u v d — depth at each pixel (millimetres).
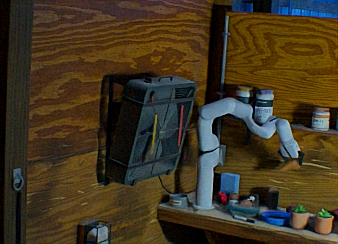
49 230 3286
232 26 4285
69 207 3399
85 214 3521
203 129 4055
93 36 3394
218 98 4478
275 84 4182
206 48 4411
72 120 3337
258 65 4225
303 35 4066
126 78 3686
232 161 4370
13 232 2883
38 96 3103
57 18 3145
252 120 4179
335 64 3987
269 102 4078
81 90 3368
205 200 4101
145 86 3394
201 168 4076
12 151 2822
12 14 2719
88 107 3433
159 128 3682
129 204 3864
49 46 3124
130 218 3885
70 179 3380
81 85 3363
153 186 4064
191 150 4409
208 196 4103
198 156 4501
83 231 3458
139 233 3993
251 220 3865
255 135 4277
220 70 4453
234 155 4360
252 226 3834
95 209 3591
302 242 3696
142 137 3563
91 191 3542
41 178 3191
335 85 3998
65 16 3192
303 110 4110
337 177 4042
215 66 4467
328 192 4078
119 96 3651
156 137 3747
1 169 2805
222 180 4306
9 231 2861
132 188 3871
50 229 3291
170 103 3603
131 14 3649
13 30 2737
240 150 4336
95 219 3568
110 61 3543
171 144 3902
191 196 4381
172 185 4256
